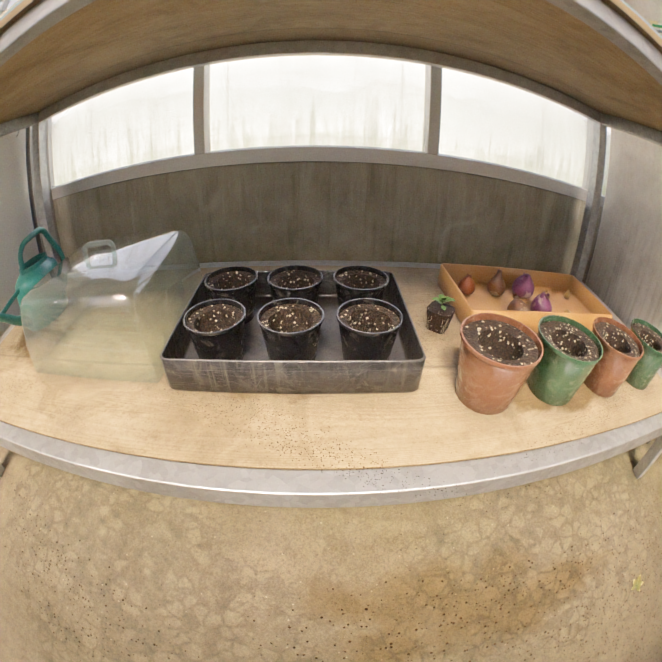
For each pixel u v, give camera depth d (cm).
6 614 16.2
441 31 38.0
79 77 39.8
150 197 84.9
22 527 39.1
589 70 28.5
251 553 48.4
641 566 30.6
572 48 23.3
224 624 36.4
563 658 21.3
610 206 71.6
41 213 69.5
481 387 43.0
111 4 15.1
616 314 75.0
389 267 83.9
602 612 26.5
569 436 40.7
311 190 87.0
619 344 47.0
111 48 31.2
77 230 87.6
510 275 76.4
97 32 21.5
